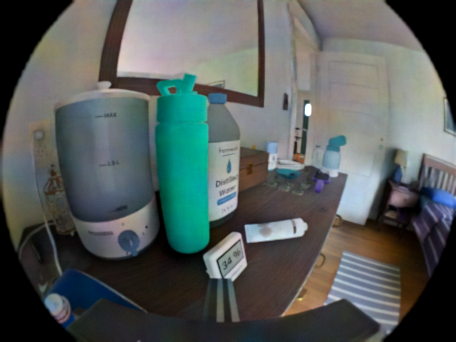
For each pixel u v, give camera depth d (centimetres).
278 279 20.1
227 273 18.7
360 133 143.8
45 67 15.7
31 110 16.4
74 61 21.9
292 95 106.8
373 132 133.6
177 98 17.8
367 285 75.7
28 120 16.4
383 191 148.9
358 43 127.7
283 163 83.9
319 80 164.0
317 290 86.8
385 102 114.2
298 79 402.6
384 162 147.0
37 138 18.6
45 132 21.2
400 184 122.7
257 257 24.8
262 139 89.8
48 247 16.1
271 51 79.7
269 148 68.4
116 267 19.0
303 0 91.4
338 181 61.2
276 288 18.5
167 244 26.6
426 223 64.4
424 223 68.1
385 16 54.5
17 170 15.4
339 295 76.7
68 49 18.9
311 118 183.8
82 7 14.7
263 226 30.0
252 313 14.9
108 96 15.3
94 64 26.6
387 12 46.9
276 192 50.6
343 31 122.8
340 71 140.9
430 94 73.6
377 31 86.9
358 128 145.1
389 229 135.0
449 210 46.2
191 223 22.7
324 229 31.2
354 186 159.6
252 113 78.4
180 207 21.6
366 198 149.5
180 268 21.7
